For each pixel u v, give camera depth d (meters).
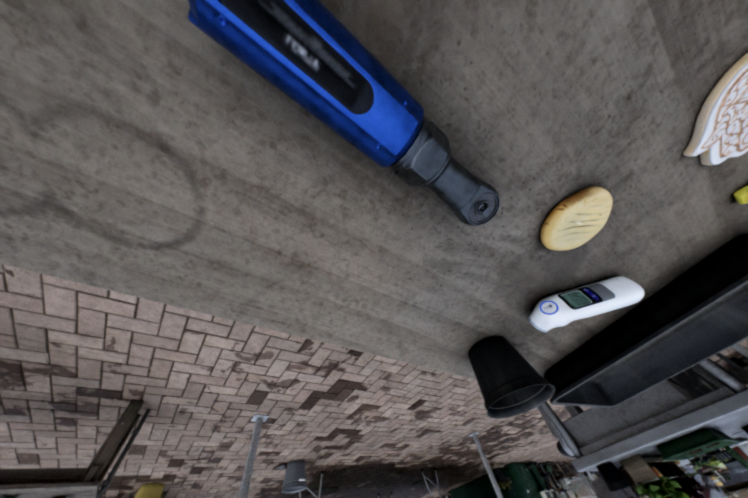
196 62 0.131
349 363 1.755
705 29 0.162
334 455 2.894
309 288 0.240
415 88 0.154
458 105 0.164
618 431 1.045
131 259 0.191
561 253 0.270
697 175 0.236
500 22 0.142
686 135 0.207
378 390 2.085
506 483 4.524
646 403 1.009
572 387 0.399
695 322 0.433
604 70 0.167
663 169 0.225
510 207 0.222
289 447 2.513
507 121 0.176
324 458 2.897
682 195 0.248
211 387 1.649
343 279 0.240
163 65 0.129
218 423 1.961
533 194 0.217
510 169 0.199
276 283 0.229
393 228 0.214
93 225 0.171
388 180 0.187
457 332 0.331
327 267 0.228
